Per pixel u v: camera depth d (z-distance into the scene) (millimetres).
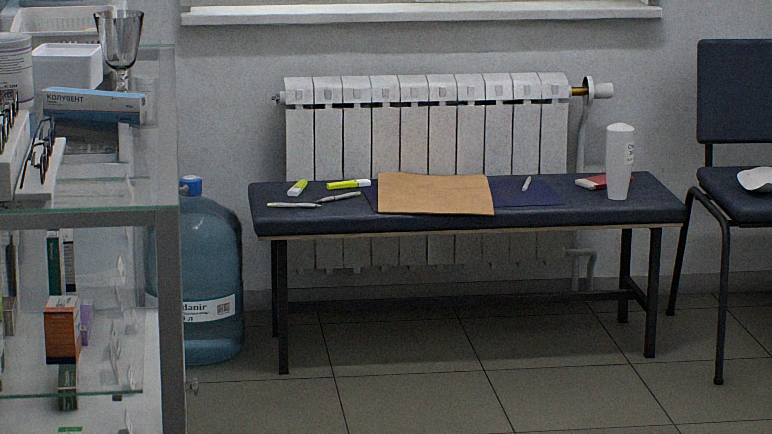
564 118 4572
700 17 4659
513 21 4591
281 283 4195
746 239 4876
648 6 4611
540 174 4532
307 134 4488
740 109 4471
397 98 4495
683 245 4595
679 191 4803
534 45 4619
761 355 4416
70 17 3282
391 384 4209
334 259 4602
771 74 4467
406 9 4530
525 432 3925
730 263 4891
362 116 4494
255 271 4703
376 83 4495
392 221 4155
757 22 4685
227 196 4628
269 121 4582
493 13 4526
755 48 4456
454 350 4442
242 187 4627
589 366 4335
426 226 4171
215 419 3988
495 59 4616
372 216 4149
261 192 4339
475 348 4457
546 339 4526
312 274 4728
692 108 4735
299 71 4552
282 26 4510
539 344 4489
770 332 4586
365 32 4545
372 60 4570
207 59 4509
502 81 4538
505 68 4627
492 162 4581
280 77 4550
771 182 4323
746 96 4468
